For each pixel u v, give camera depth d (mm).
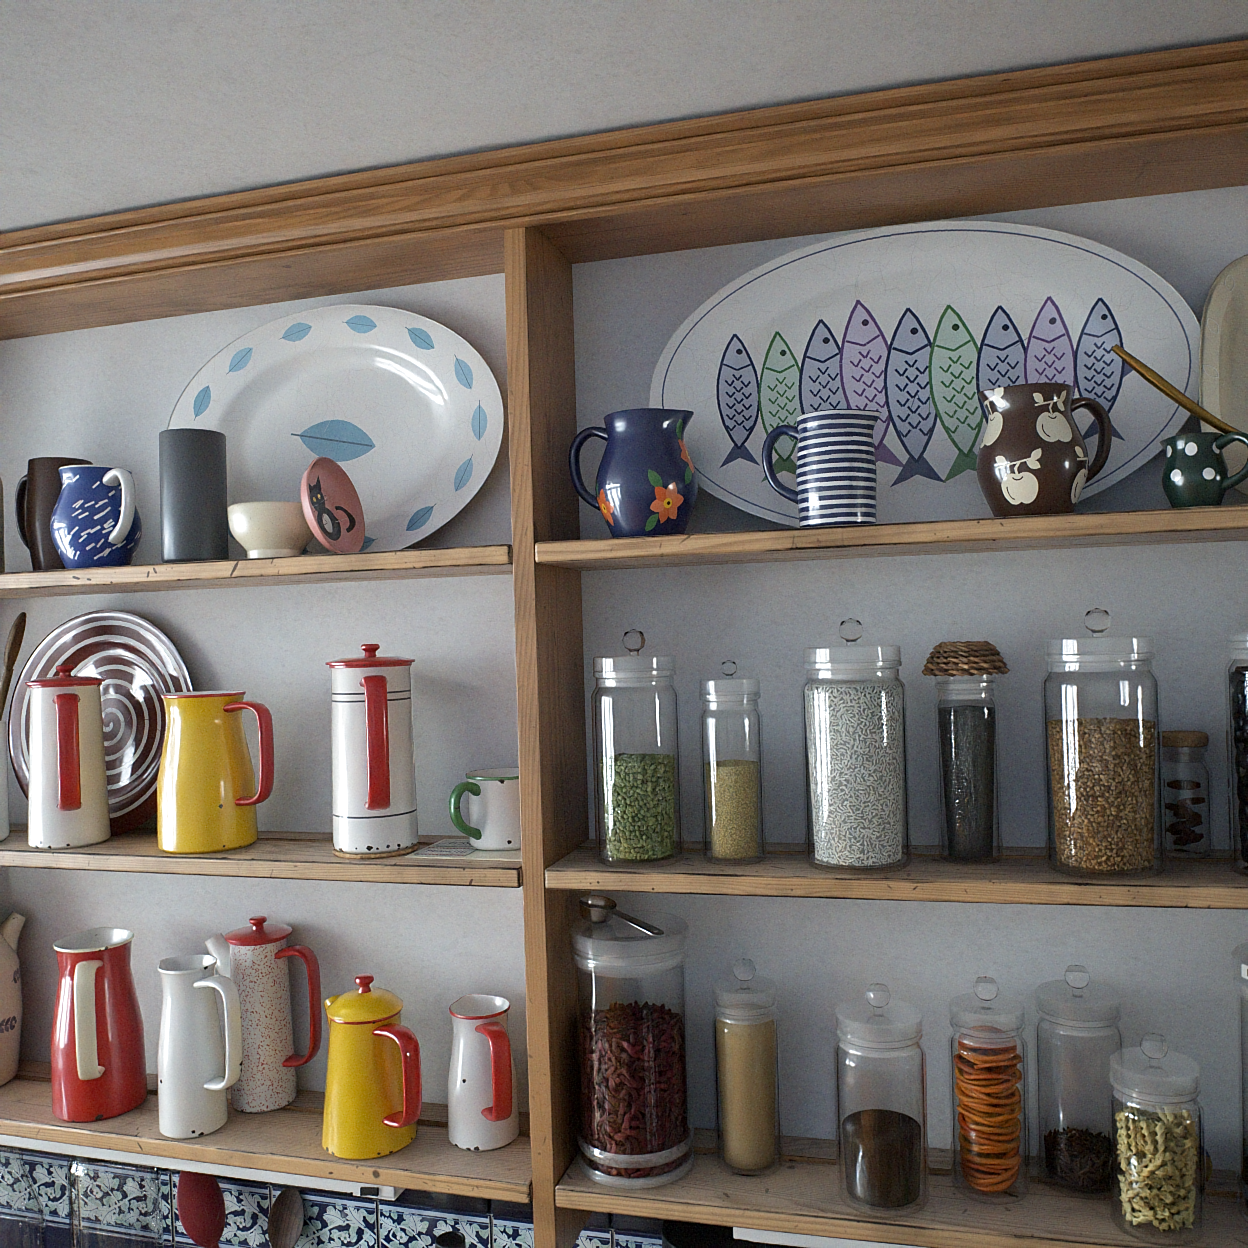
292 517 1178
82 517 1243
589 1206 1064
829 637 1162
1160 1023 1074
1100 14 826
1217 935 1060
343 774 1158
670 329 1209
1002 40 862
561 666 1155
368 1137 1141
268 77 886
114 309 1341
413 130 990
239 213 1112
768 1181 1073
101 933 1343
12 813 1448
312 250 1139
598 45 856
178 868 1191
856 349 1145
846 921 1156
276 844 1247
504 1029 1143
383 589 1302
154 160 1030
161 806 1212
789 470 1140
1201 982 1064
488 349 1267
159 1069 1206
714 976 1194
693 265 1203
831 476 1013
